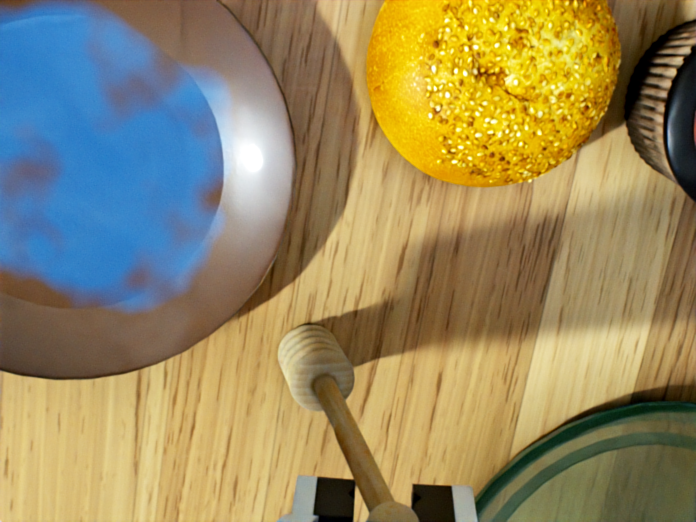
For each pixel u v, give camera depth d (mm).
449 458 316
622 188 300
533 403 317
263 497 304
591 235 303
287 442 300
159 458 291
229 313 263
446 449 315
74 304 259
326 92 268
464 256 294
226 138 254
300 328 285
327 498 209
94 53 241
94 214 254
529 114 246
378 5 263
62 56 240
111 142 249
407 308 295
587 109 252
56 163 247
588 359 317
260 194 258
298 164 272
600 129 292
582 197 297
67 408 278
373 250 286
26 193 248
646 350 322
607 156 295
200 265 263
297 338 280
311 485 213
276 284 282
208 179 258
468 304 300
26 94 240
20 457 280
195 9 238
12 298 254
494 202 291
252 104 250
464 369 307
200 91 249
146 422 286
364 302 291
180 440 290
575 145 263
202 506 299
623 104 291
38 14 234
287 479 304
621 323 316
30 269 254
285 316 286
